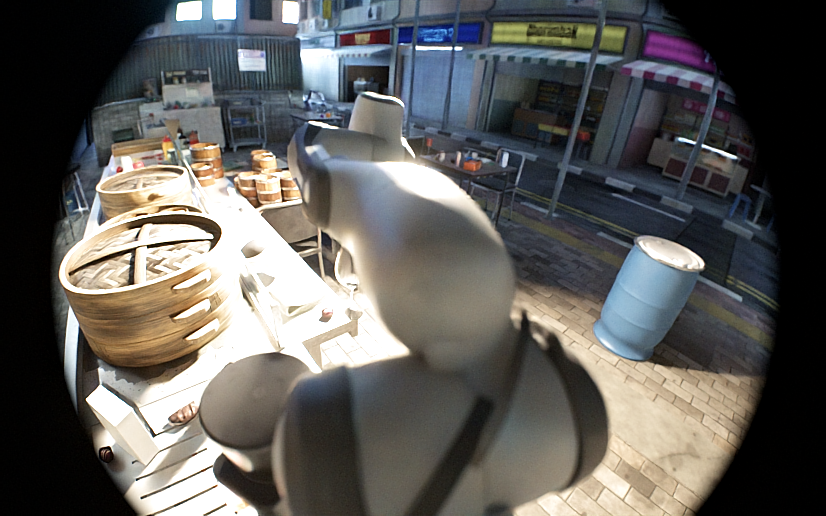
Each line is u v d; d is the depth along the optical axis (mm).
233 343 806
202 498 488
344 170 285
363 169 277
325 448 146
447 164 3202
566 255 3408
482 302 175
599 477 1394
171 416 596
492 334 190
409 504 145
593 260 3370
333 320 923
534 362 190
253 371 362
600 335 2247
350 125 504
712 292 3041
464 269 168
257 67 6073
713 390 1881
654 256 1786
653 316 1894
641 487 1344
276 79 6480
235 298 883
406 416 159
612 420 1674
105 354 665
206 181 1773
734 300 2946
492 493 157
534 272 3020
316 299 965
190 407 620
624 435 1593
